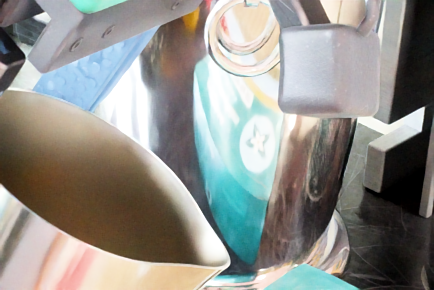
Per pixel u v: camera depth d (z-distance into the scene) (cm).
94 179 39.6
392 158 88.8
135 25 32.9
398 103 86.8
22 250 32.1
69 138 39.1
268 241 72.3
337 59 28.2
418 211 87.8
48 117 38.5
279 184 70.1
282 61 29.0
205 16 64.0
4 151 38.6
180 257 37.4
